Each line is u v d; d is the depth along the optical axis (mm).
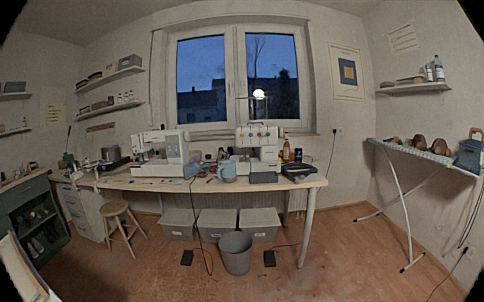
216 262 1113
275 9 1250
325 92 1480
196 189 803
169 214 1432
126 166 1231
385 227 1176
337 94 1480
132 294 659
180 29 1421
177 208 1559
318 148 1599
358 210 1613
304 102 1603
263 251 1171
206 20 1327
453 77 352
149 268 953
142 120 1531
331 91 1477
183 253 1140
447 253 331
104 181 845
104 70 1224
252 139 948
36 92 643
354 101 1490
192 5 1227
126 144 1583
